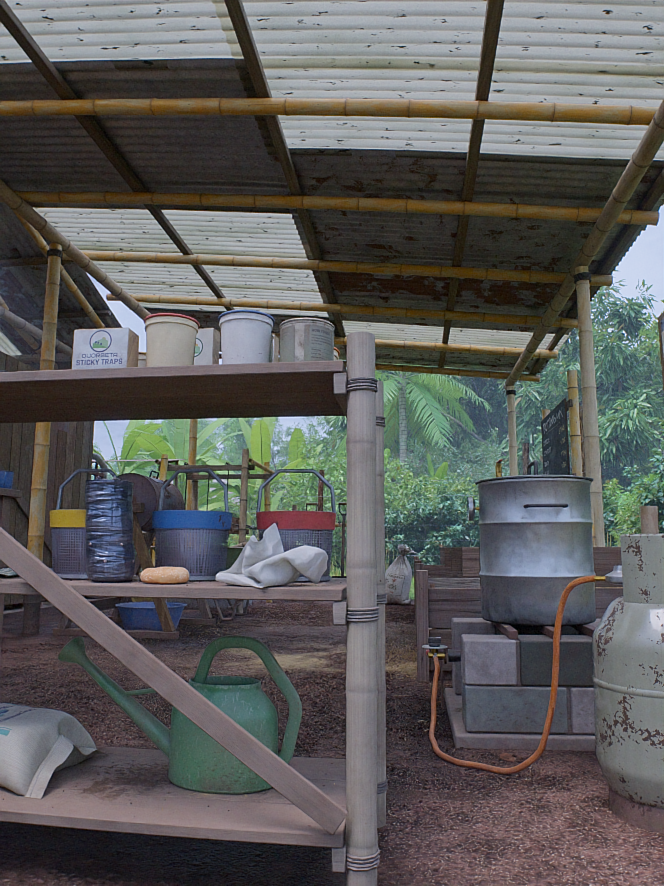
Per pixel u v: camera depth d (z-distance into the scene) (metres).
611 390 25.138
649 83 2.742
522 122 3.109
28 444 5.914
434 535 11.446
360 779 1.010
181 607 4.449
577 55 2.638
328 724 2.084
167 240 4.905
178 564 1.251
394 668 3.079
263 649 1.250
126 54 2.912
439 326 6.137
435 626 2.824
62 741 1.235
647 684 1.285
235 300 5.781
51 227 4.398
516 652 1.888
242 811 1.091
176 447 16.330
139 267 5.487
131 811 1.081
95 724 2.048
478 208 3.744
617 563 2.771
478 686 1.885
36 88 3.212
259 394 1.283
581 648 1.861
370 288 5.401
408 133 3.317
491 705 1.867
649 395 23.066
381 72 2.891
